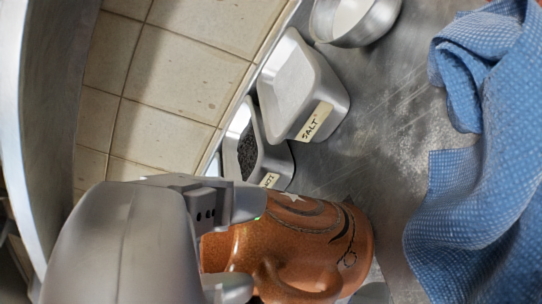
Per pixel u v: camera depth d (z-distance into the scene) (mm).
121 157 576
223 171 494
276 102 400
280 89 409
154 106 516
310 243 208
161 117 533
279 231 199
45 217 455
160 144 574
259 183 373
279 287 166
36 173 368
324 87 295
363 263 229
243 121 492
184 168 628
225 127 533
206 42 456
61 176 552
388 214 238
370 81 307
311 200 244
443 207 155
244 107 476
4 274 659
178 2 399
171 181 114
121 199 66
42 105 331
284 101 386
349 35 274
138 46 432
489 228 114
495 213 109
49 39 274
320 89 292
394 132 258
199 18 425
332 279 202
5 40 152
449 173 189
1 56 160
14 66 172
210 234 257
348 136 318
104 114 500
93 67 432
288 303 163
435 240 155
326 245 214
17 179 252
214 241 257
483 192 118
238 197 146
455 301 143
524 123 90
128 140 551
